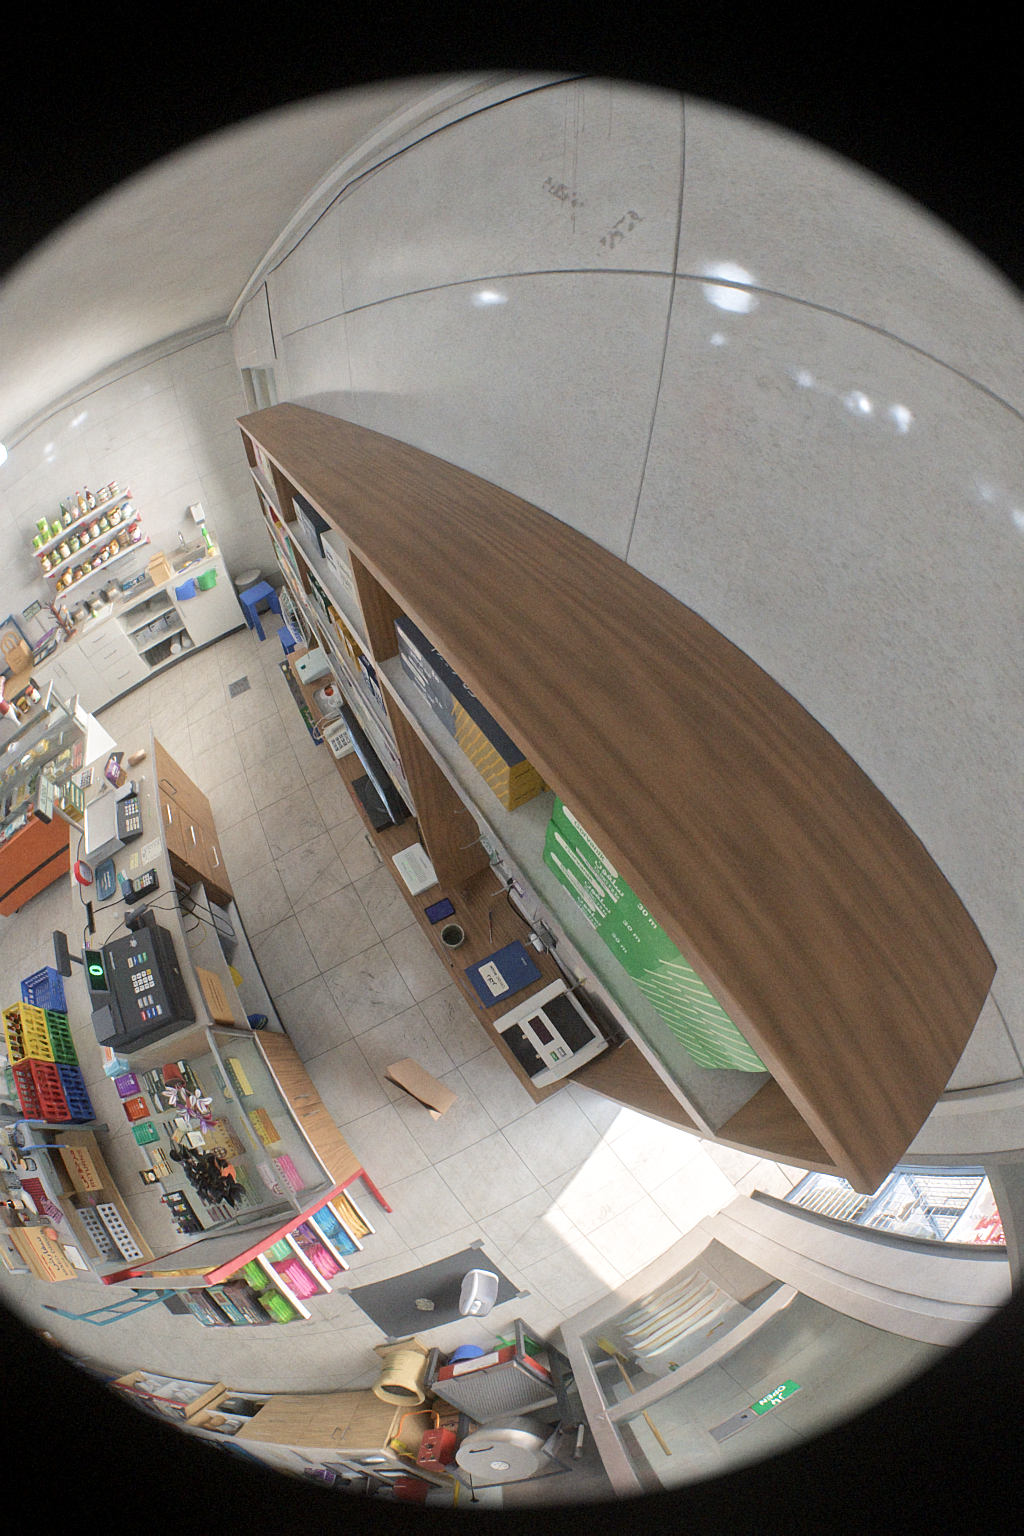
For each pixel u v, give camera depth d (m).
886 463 0.159
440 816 1.214
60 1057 1.585
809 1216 1.067
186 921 1.910
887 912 0.231
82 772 1.840
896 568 0.197
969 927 0.217
